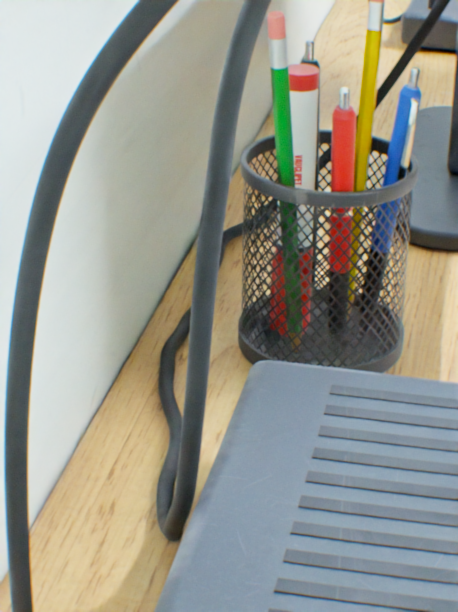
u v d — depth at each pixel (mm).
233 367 558
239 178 766
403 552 356
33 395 446
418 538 361
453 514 371
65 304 473
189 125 647
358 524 368
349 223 511
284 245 516
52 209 278
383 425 418
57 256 457
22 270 288
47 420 466
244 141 811
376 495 382
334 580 345
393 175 523
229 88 319
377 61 539
